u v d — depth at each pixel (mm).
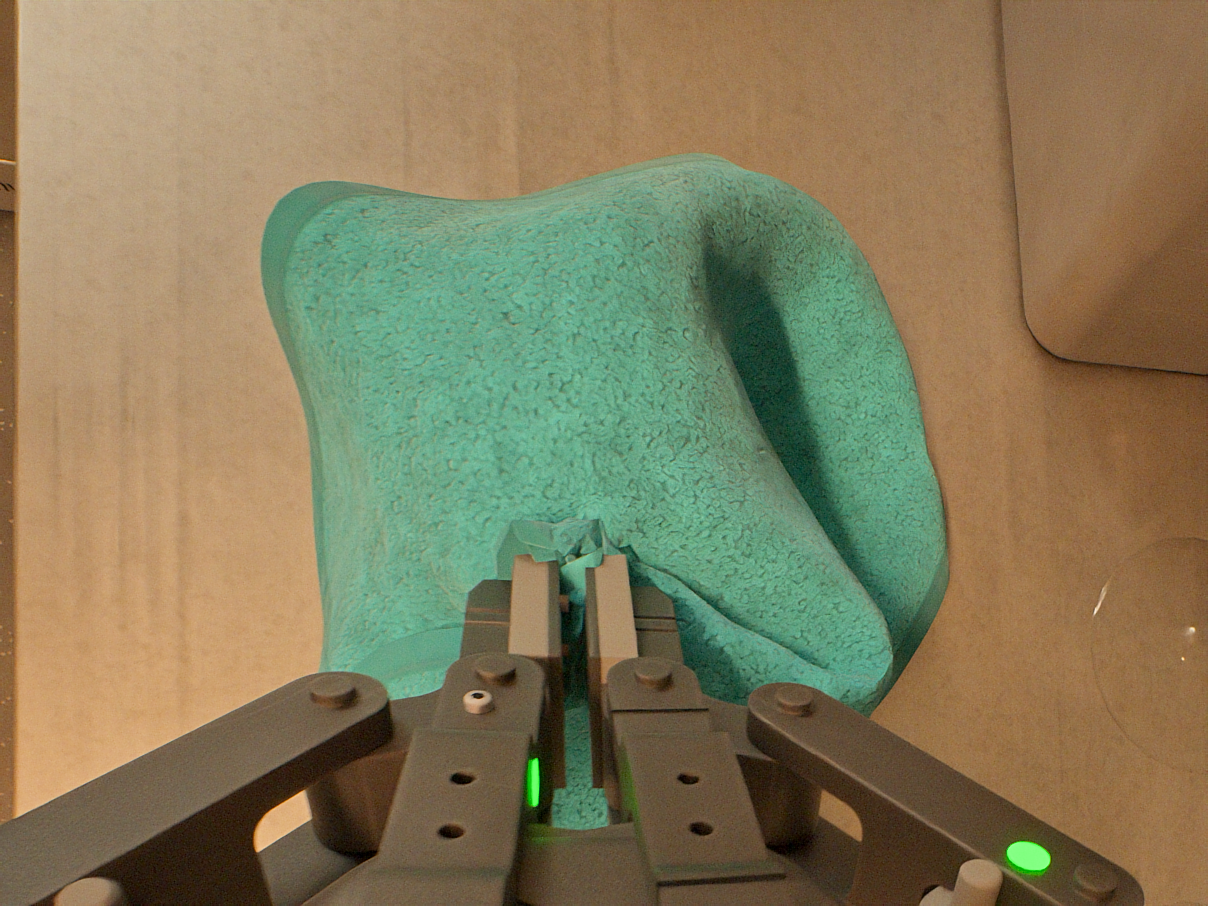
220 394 217
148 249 215
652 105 247
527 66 240
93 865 97
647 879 104
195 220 218
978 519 266
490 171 236
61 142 212
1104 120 227
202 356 217
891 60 266
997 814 125
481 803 104
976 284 270
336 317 170
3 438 978
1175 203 216
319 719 119
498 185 236
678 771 114
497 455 163
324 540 210
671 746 117
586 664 166
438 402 164
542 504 165
